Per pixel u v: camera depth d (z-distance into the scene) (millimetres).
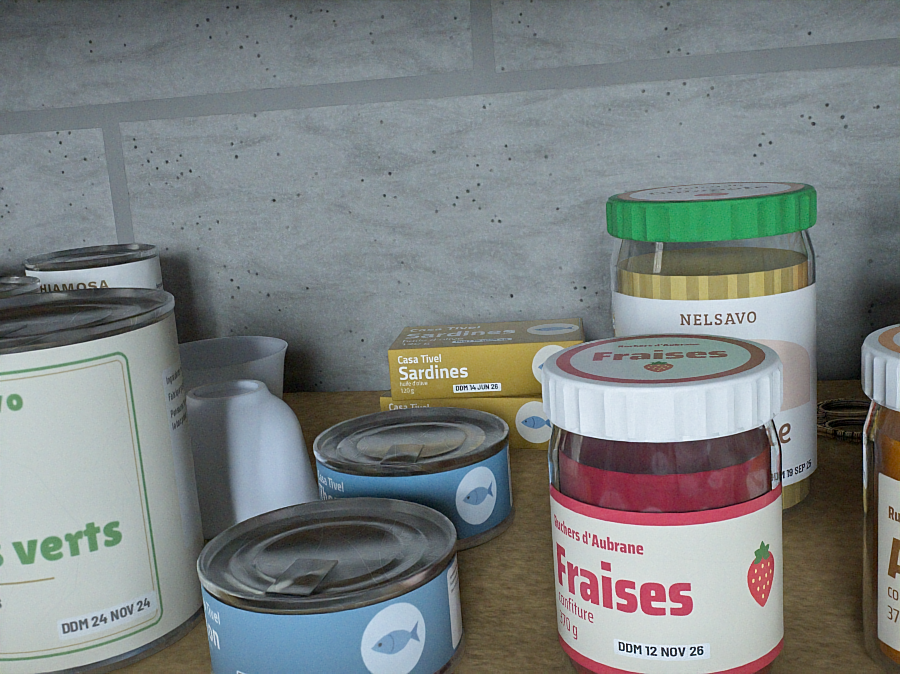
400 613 332
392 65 682
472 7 666
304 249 719
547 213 683
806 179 649
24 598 358
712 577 306
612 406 300
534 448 571
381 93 689
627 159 666
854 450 533
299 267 722
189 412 494
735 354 324
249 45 697
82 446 356
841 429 566
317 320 728
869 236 649
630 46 653
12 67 731
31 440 349
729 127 651
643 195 463
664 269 454
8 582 356
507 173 682
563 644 338
